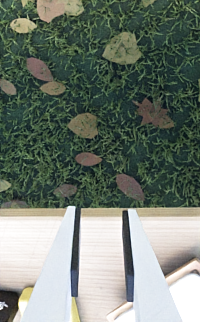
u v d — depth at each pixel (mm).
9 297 579
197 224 491
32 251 570
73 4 1227
